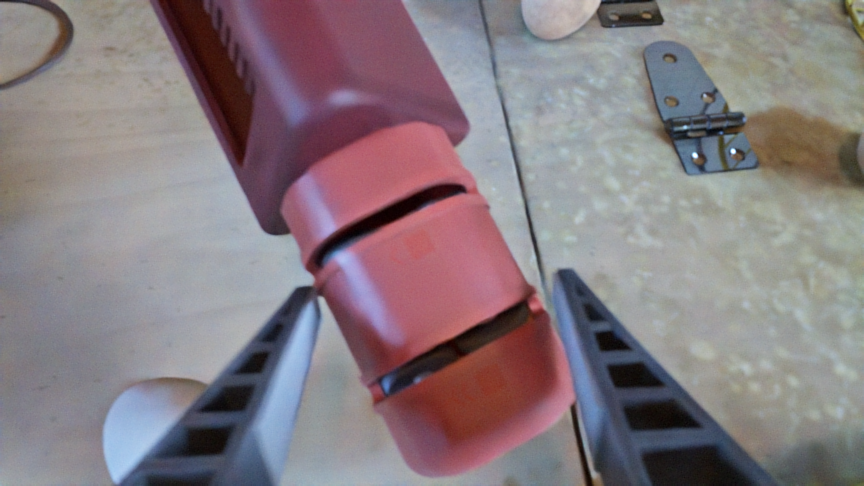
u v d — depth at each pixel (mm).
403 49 156
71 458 229
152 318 260
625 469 90
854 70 346
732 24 366
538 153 311
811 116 326
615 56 351
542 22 332
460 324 131
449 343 162
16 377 245
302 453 231
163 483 98
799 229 288
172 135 315
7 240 280
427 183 138
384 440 234
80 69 339
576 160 309
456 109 166
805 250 281
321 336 256
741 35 362
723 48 354
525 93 334
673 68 342
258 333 131
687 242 284
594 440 108
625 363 113
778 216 291
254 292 267
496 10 372
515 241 283
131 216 287
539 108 328
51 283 268
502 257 145
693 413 99
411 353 130
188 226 285
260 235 283
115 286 268
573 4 327
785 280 273
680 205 295
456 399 129
